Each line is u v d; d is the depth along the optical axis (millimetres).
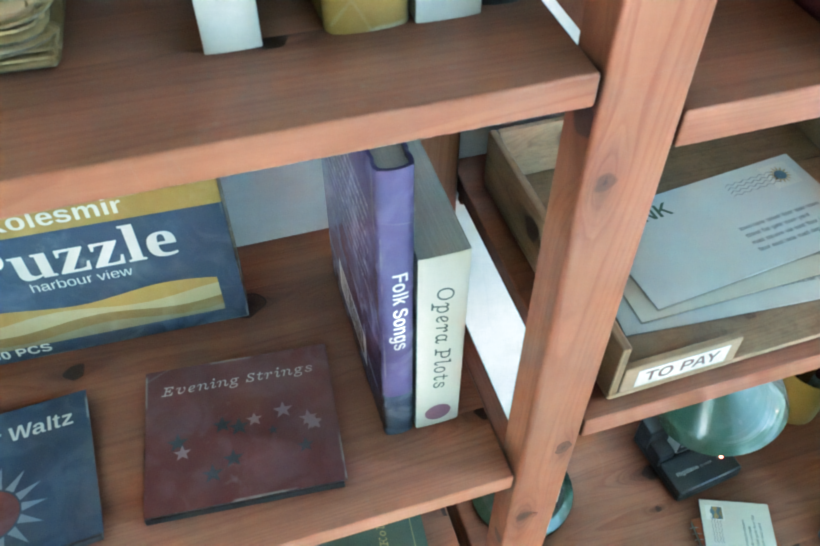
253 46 326
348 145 304
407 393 567
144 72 313
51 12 315
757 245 652
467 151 762
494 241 667
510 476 583
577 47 329
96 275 598
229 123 293
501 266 657
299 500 568
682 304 612
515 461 576
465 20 342
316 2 339
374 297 500
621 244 404
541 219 601
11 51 301
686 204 684
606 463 1138
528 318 477
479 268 902
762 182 704
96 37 330
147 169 284
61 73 312
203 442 587
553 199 399
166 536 549
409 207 428
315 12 345
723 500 1102
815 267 639
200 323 670
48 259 574
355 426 609
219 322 675
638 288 622
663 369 554
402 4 333
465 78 313
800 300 619
